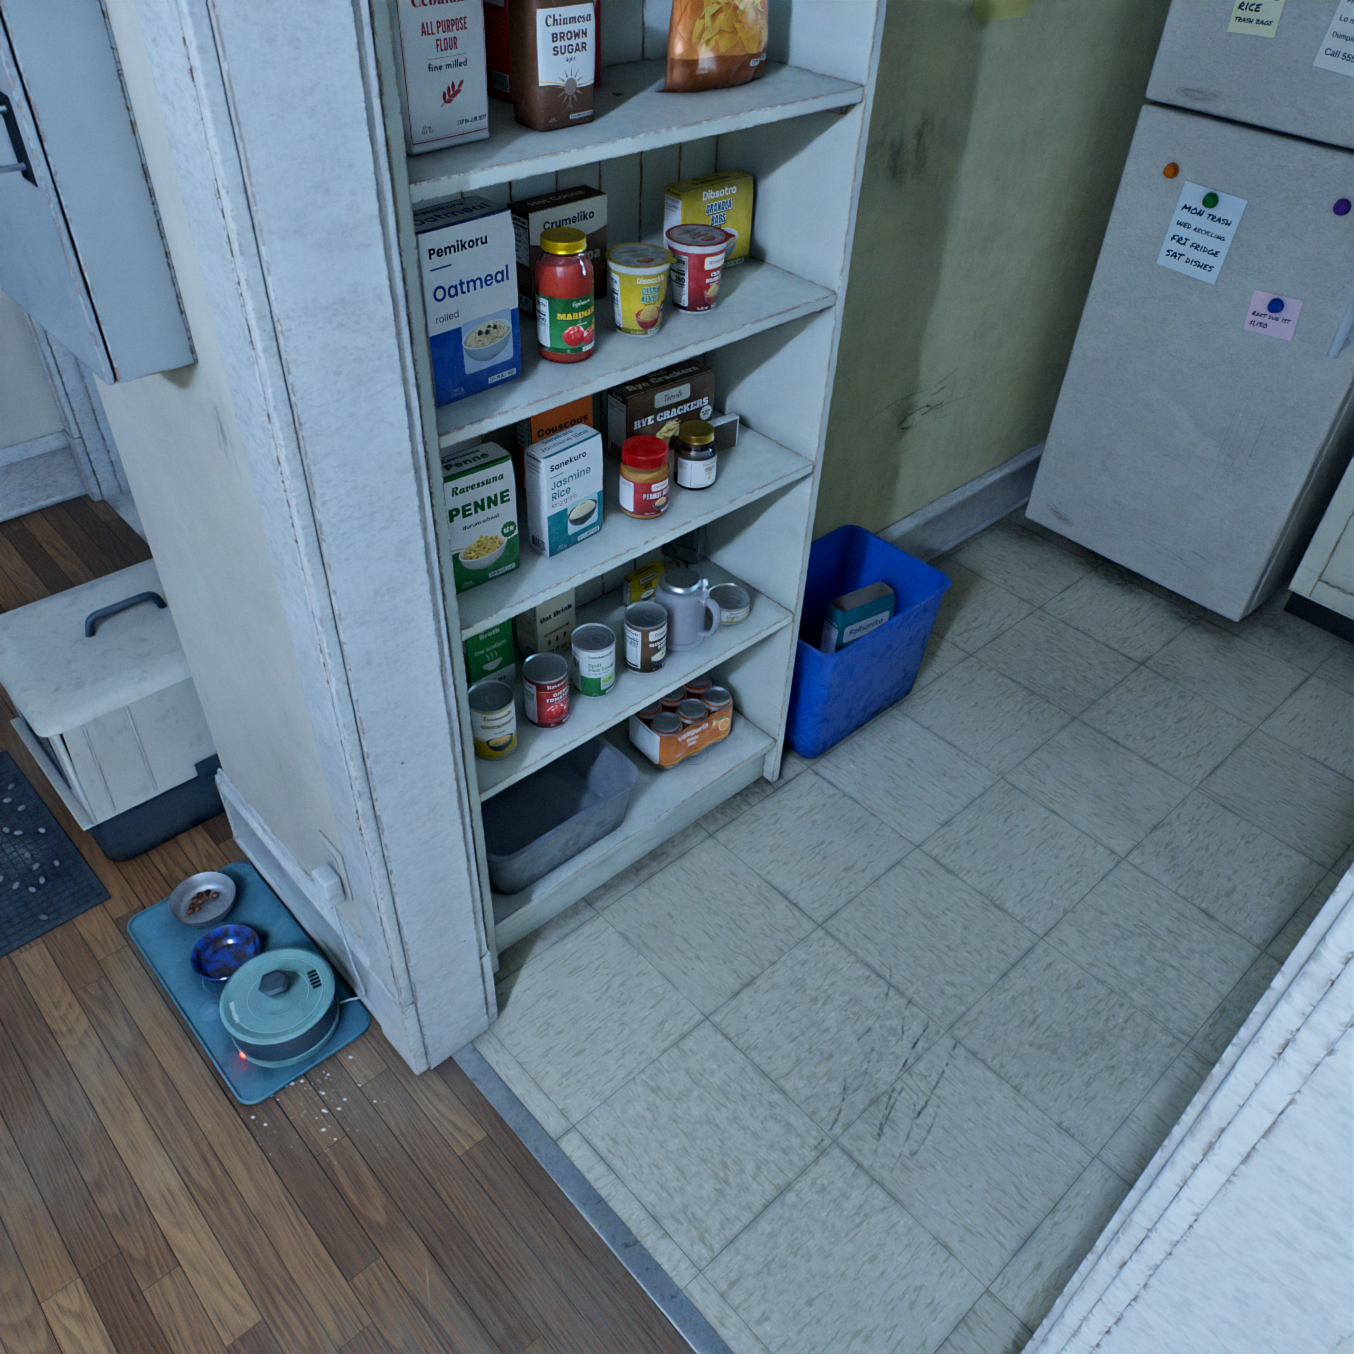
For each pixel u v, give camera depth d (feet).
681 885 7.267
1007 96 7.546
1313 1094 1.617
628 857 7.306
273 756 5.818
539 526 5.391
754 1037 6.449
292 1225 5.554
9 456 9.886
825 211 5.484
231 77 2.935
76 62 3.335
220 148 3.028
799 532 6.633
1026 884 7.387
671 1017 6.526
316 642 4.191
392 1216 5.606
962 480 9.979
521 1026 6.443
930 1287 5.451
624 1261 5.477
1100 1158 5.981
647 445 5.625
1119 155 8.971
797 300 5.546
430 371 4.181
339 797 4.935
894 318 7.962
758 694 7.655
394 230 3.503
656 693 6.384
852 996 6.683
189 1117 5.953
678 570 6.543
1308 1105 1.633
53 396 9.878
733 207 5.637
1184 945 7.063
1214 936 7.126
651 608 6.405
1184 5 7.754
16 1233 5.473
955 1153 5.970
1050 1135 6.068
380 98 3.534
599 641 6.158
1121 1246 2.110
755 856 7.477
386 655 4.375
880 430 8.599
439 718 4.775
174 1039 6.294
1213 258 8.322
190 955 6.701
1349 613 9.172
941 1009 6.639
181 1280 5.341
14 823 7.421
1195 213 8.281
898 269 7.695
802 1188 5.795
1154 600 9.889
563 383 4.760
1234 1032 6.600
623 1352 5.182
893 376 8.338
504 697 5.779
